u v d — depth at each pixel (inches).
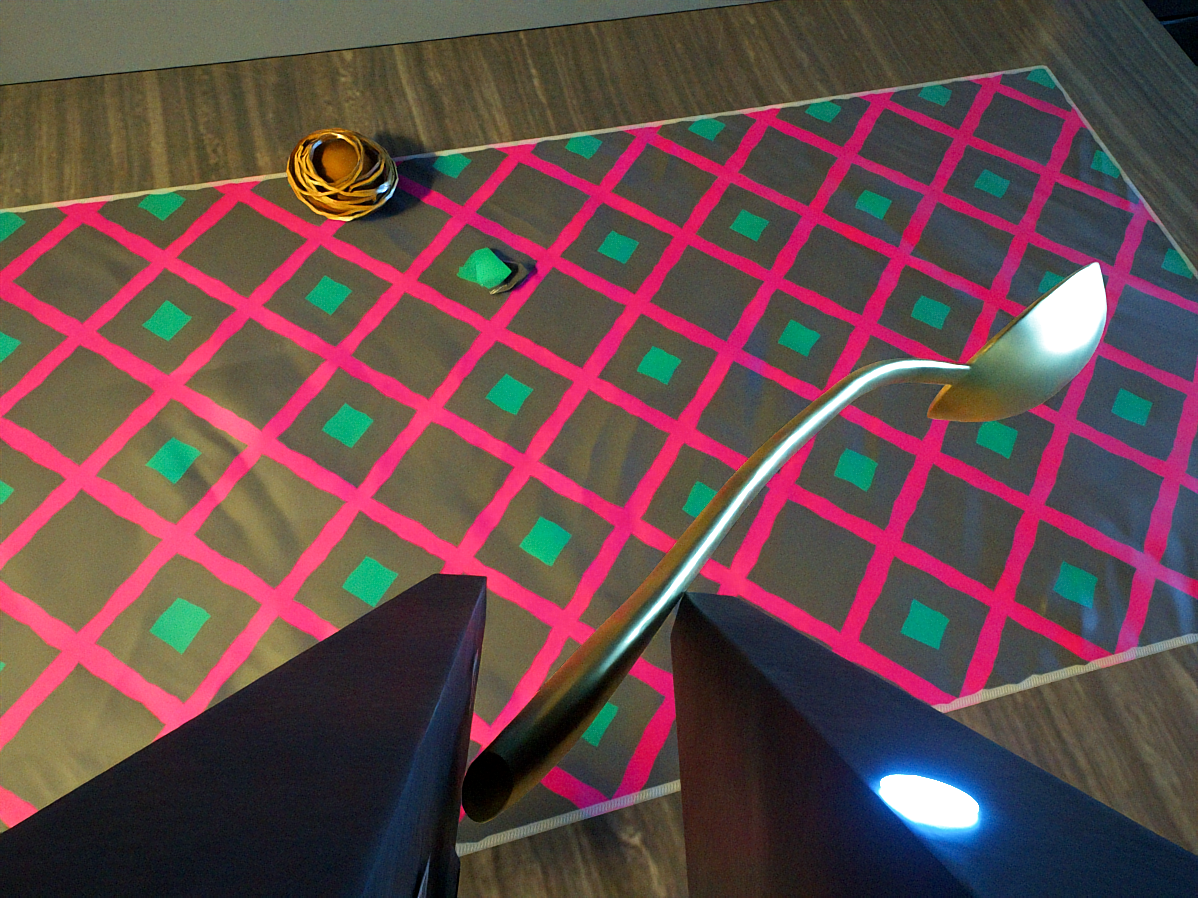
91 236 20.21
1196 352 21.04
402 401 18.78
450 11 23.62
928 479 18.85
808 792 2.07
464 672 2.89
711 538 4.15
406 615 2.92
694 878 3.20
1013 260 22.01
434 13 23.54
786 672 2.60
